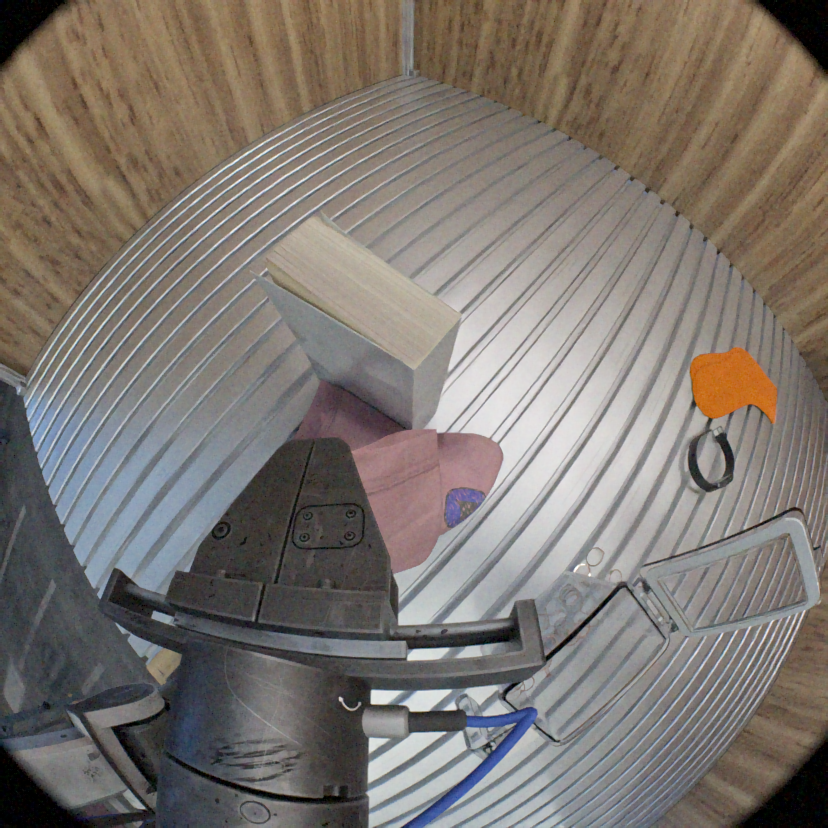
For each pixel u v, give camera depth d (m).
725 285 0.398
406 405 0.220
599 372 0.347
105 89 0.179
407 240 0.392
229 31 0.244
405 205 0.411
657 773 0.184
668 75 0.241
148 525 0.295
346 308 0.166
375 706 0.069
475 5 0.319
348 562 0.099
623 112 0.366
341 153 0.450
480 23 0.357
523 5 0.275
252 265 0.384
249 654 0.061
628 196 0.440
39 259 0.273
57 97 0.119
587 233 0.406
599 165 0.463
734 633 0.250
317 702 0.058
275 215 0.409
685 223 0.434
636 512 0.305
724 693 0.217
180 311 0.368
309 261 0.175
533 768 0.218
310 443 0.145
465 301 0.368
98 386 0.340
